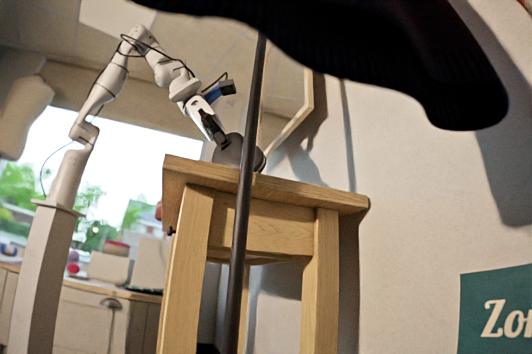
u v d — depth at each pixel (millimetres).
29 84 1411
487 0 349
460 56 223
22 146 1326
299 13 252
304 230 560
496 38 334
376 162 596
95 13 1637
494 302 259
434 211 413
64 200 695
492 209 311
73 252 1385
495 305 256
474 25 378
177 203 642
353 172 675
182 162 456
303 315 515
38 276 560
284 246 528
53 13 1590
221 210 511
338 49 250
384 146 580
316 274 516
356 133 698
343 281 600
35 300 533
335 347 462
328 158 813
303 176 952
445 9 261
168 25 1793
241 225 418
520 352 194
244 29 1824
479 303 279
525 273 236
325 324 476
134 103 2133
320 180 830
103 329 899
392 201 519
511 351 205
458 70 218
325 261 535
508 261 267
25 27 1666
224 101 2514
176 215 772
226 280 1663
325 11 276
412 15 260
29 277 560
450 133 412
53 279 610
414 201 463
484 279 289
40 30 1723
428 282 383
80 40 1876
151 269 1352
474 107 286
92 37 1858
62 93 1900
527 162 272
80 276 1026
